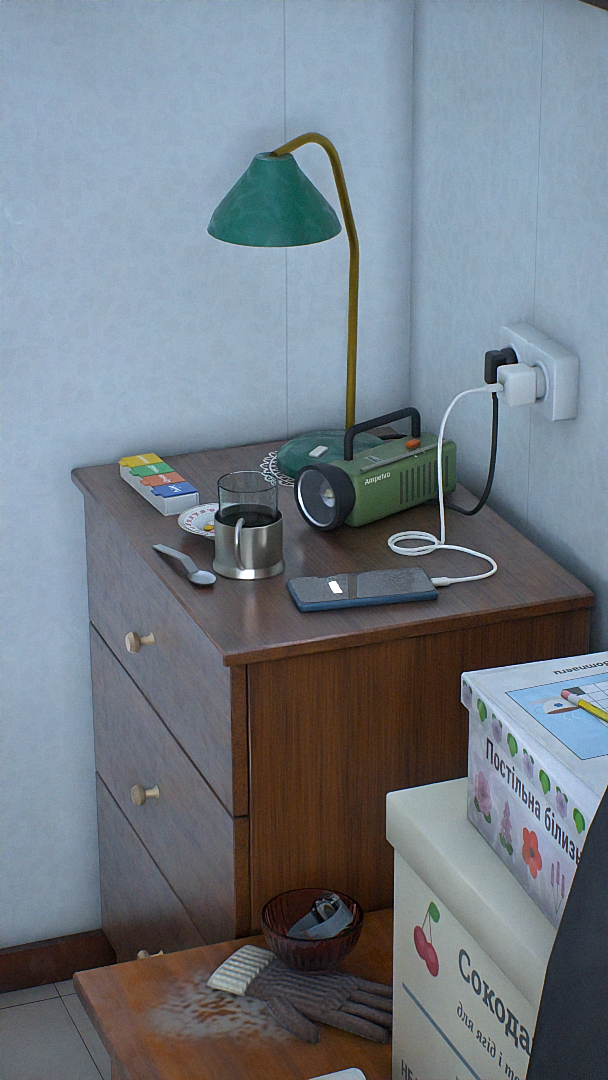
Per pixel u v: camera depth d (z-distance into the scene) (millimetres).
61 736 3177
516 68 2744
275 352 3091
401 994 2303
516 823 2080
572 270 2682
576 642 2686
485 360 2786
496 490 2960
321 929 2506
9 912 3243
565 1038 1779
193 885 2795
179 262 3001
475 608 2619
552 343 2740
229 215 2754
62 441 3029
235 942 2633
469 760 2175
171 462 3038
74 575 3101
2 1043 3157
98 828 3198
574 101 2621
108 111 2899
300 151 3006
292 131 2993
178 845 2832
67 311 2970
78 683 3158
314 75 2977
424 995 2247
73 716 3173
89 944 3287
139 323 3010
